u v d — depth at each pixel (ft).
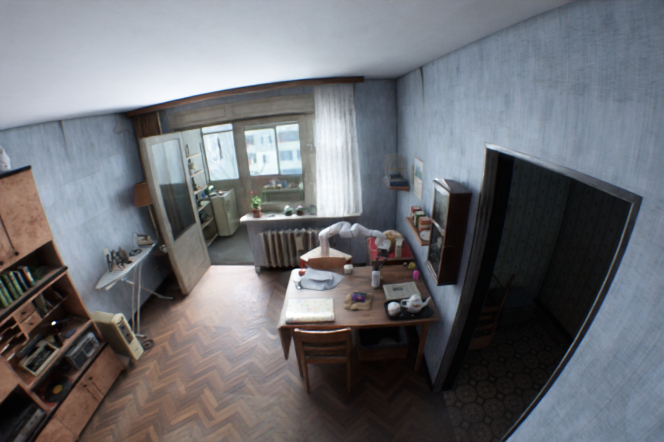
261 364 7.940
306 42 4.065
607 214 5.523
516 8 2.040
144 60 3.403
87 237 7.707
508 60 2.869
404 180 9.593
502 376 6.390
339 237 12.455
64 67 2.454
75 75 2.944
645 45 0.964
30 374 4.043
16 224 4.138
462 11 2.432
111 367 6.639
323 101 10.153
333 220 12.142
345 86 9.329
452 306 5.578
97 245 8.177
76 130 7.044
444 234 5.002
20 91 2.522
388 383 6.971
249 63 5.291
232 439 5.479
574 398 1.786
